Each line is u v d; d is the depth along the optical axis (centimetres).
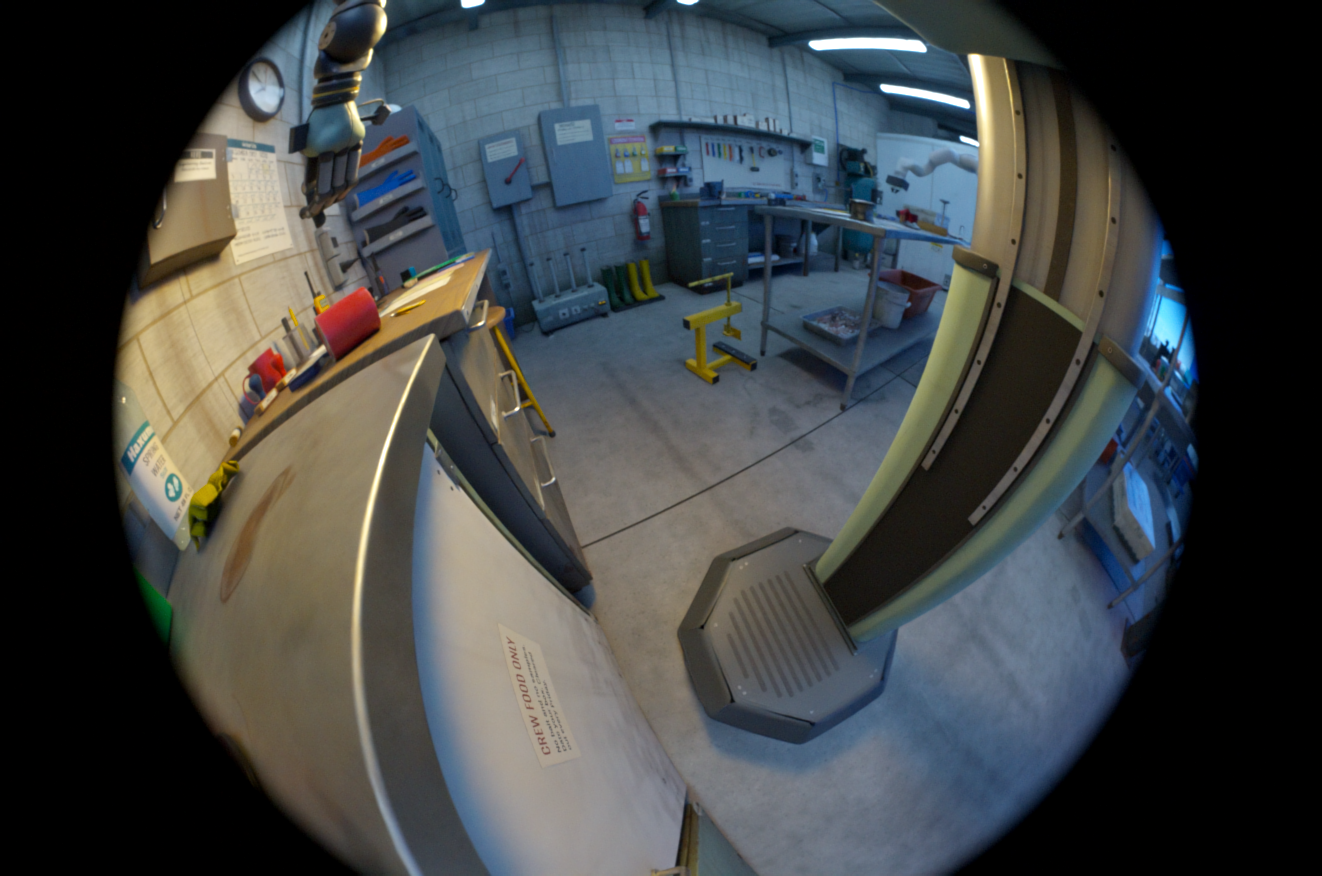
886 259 351.8
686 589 85.8
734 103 208.5
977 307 16.8
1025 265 10.4
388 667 5.6
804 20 97.8
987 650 40.7
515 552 40.6
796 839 19.7
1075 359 7.7
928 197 268.3
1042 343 10.9
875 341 140.2
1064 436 9.7
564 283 267.2
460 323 32.4
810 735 35.2
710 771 43.0
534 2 73.4
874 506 38.1
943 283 279.1
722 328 214.1
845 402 132.0
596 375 183.6
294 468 11.9
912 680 47.0
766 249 137.7
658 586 87.6
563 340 230.1
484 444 43.8
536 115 161.5
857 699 36.3
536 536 60.8
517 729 14.7
